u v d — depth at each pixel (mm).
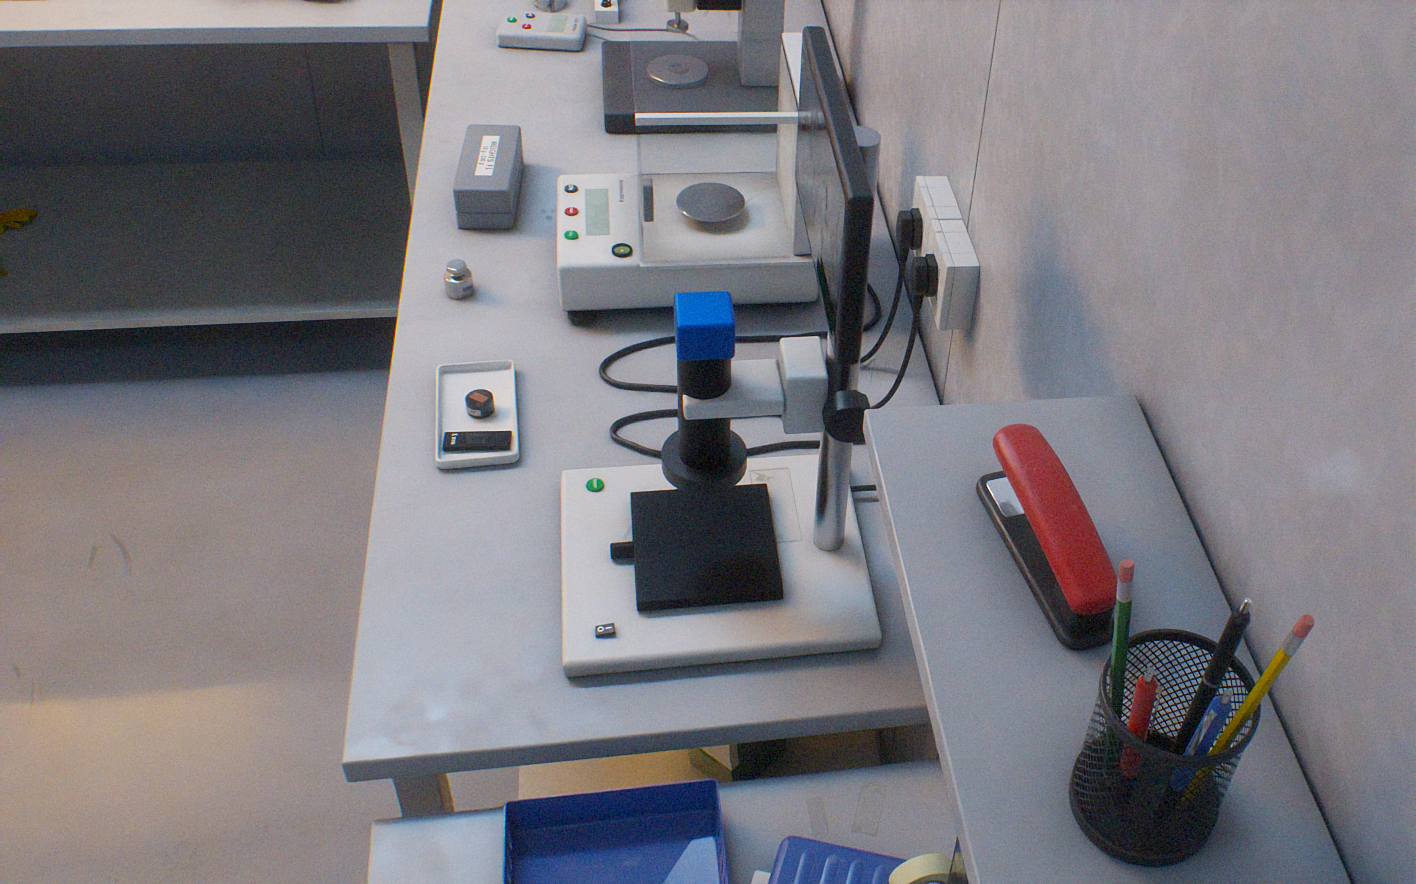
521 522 1443
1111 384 1094
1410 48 661
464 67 2109
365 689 1267
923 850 1273
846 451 1353
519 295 1718
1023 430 899
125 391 2610
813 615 1372
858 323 1095
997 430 983
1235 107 852
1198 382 929
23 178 2791
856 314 1088
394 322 2856
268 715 2131
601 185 1769
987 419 991
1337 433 750
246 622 2255
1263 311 829
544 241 1806
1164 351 984
